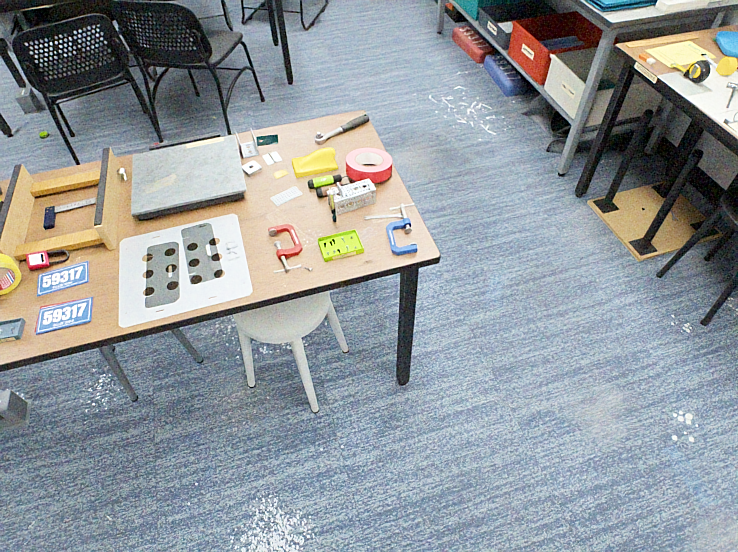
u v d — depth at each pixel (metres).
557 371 1.805
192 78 2.960
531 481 1.561
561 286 2.052
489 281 2.079
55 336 1.075
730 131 1.490
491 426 1.680
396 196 1.335
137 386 1.808
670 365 1.806
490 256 2.167
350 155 1.379
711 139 2.265
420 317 1.972
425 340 1.904
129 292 1.146
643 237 2.119
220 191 1.297
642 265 2.113
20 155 2.735
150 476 1.599
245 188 1.303
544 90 2.555
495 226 2.283
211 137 1.470
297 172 1.383
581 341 1.882
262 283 1.155
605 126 2.074
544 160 2.581
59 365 1.871
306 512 1.520
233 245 1.232
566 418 1.690
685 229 2.218
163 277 1.172
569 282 2.065
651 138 2.512
